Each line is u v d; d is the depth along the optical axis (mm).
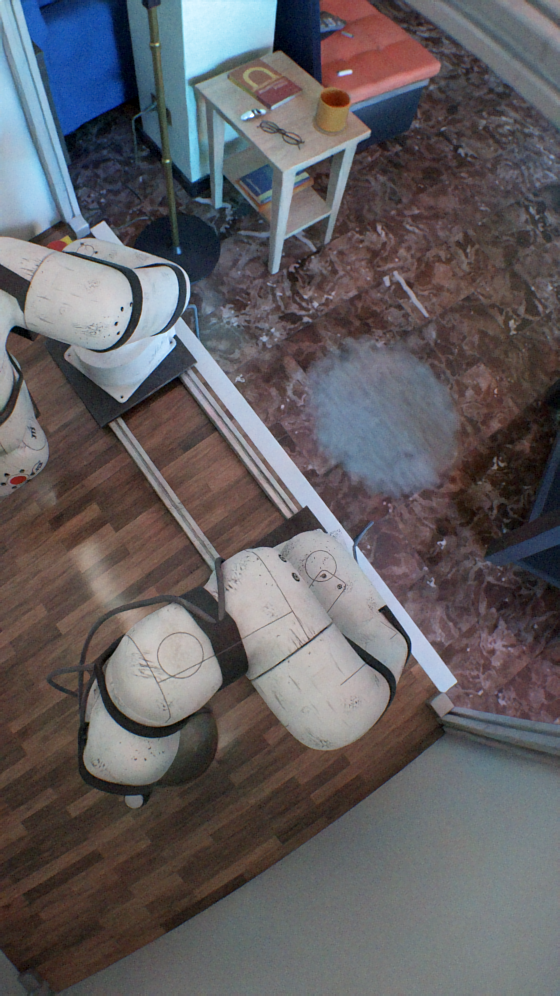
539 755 623
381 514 1939
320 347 2047
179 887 885
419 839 665
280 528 986
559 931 353
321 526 990
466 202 2209
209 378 1064
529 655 1863
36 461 774
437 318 2091
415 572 1905
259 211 1914
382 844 720
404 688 967
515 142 2301
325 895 679
